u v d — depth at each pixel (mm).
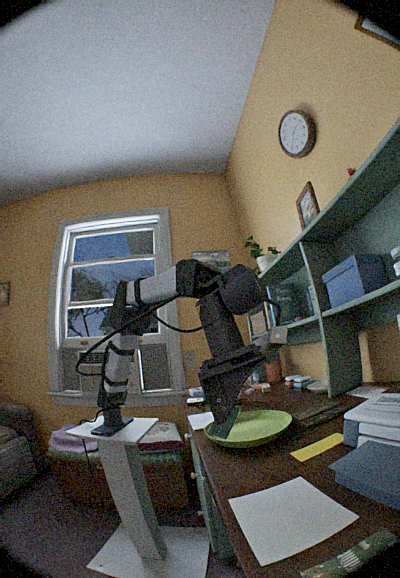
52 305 1376
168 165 1769
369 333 543
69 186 1738
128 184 1783
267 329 1020
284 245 1092
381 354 477
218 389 287
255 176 1292
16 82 495
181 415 1261
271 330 298
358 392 443
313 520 89
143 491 484
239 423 491
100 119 1142
